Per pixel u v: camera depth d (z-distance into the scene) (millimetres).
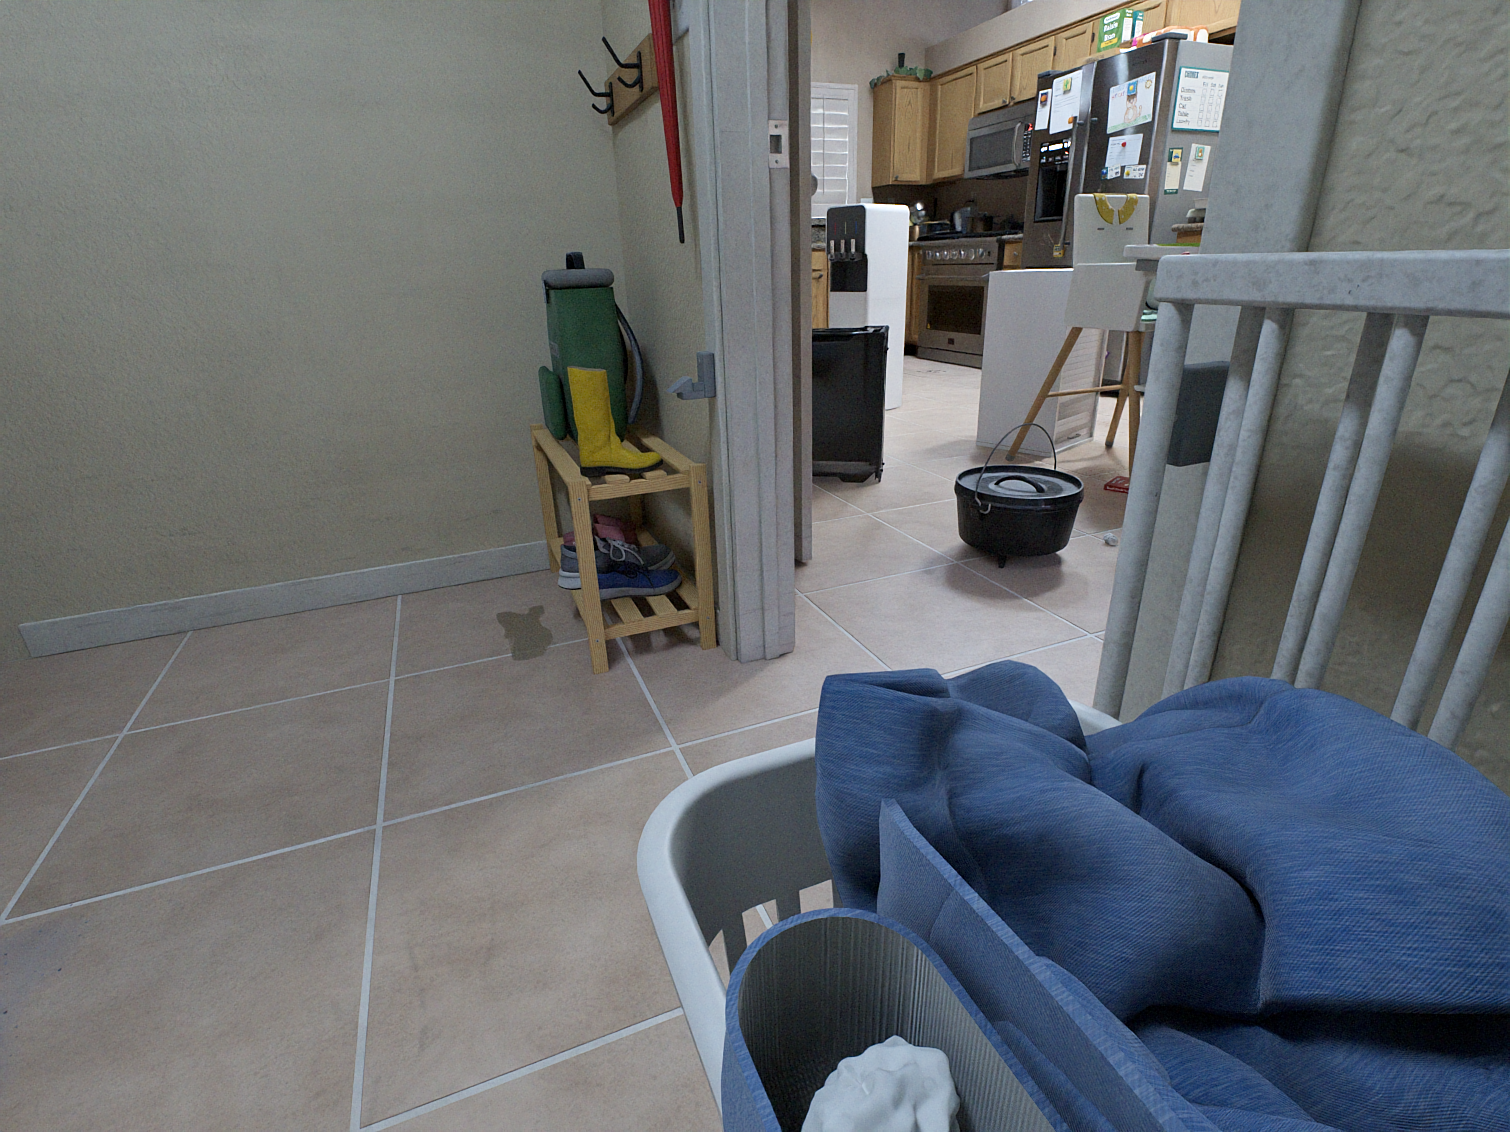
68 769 1264
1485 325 345
